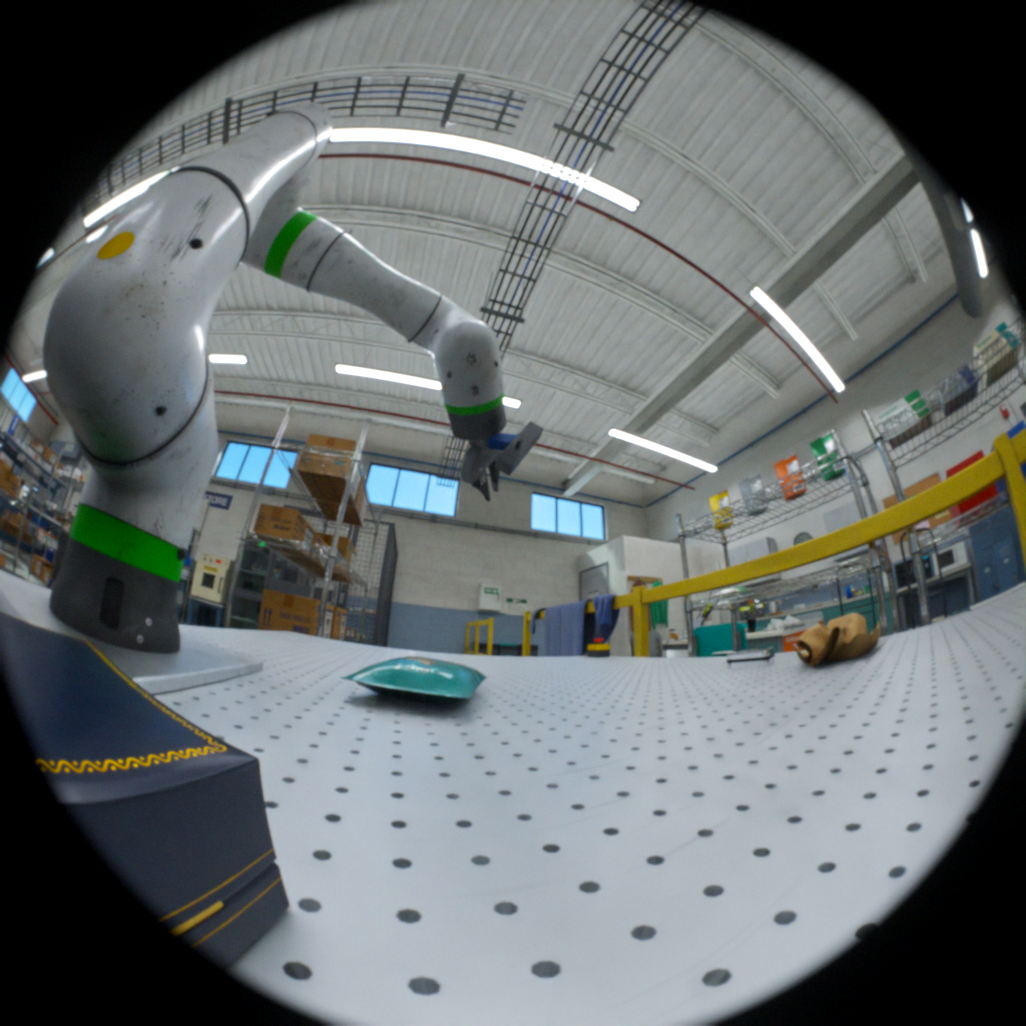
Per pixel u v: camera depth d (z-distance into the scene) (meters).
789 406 3.859
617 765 0.143
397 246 2.600
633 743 0.179
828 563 3.062
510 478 6.333
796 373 3.671
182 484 0.172
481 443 0.548
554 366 4.373
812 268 1.568
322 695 0.239
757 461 4.499
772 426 4.207
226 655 0.226
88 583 0.078
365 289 0.385
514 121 1.346
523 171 1.873
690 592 1.048
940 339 1.059
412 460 5.741
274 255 0.273
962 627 0.118
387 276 0.391
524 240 1.727
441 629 4.961
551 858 0.064
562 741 0.194
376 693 0.298
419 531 5.406
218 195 0.062
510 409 5.387
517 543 5.971
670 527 6.480
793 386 3.755
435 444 6.098
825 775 0.066
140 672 0.083
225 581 3.383
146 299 0.051
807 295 2.412
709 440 5.201
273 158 0.096
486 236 2.566
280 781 0.079
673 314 3.342
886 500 2.265
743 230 1.999
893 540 2.122
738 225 1.945
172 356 0.087
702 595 4.603
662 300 3.103
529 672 0.657
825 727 0.114
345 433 5.508
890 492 2.214
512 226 2.471
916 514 0.340
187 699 0.108
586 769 0.141
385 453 5.668
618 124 0.832
